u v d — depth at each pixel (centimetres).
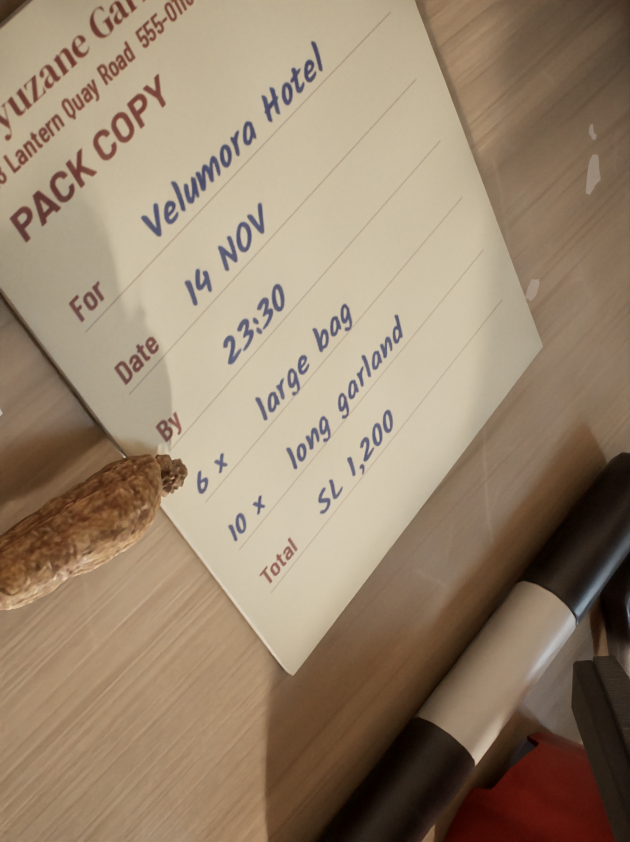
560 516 30.7
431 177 23.4
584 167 27.4
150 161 18.7
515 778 30.8
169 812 23.2
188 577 21.9
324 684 25.6
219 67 19.2
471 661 28.2
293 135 20.6
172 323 19.9
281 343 21.8
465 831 30.5
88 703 21.0
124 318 19.1
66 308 18.3
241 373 21.3
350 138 21.6
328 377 22.9
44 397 18.7
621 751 11.1
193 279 19.9
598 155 27.7
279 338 21.7
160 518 21.1
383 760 27.4
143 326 19.5
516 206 26.0
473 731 27.4
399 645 27.2
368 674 26.6
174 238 19.4
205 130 19.3
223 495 21.7
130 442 19.9
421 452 25.5
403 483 25.4
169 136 18.8
